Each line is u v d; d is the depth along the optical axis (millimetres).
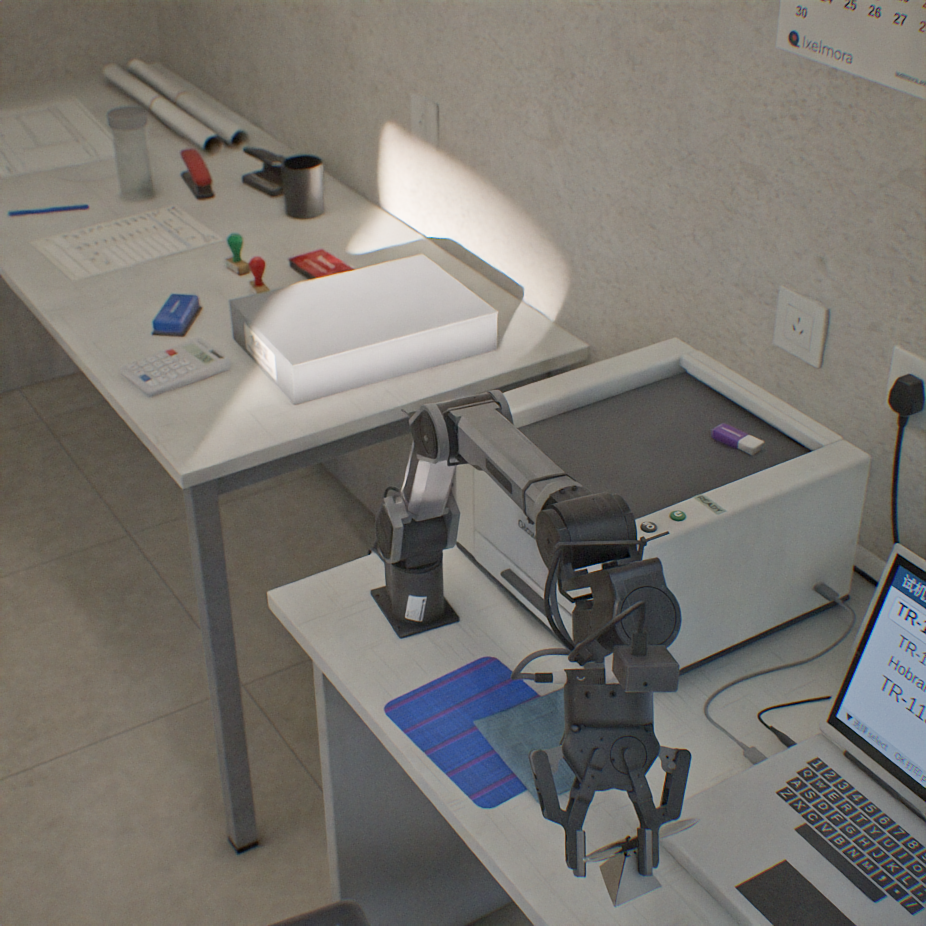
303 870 2450
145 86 3368
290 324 2274
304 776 2635
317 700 1973
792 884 1415
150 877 2443
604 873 1262
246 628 2996
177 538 3271
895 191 1708
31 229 2786
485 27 2356
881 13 1646
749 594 1703
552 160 2302
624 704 1214
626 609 1129
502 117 2390
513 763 1582
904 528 1859
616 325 2281
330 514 3340
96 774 2650
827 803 1502
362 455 3298
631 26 2038
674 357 1922
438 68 2520
